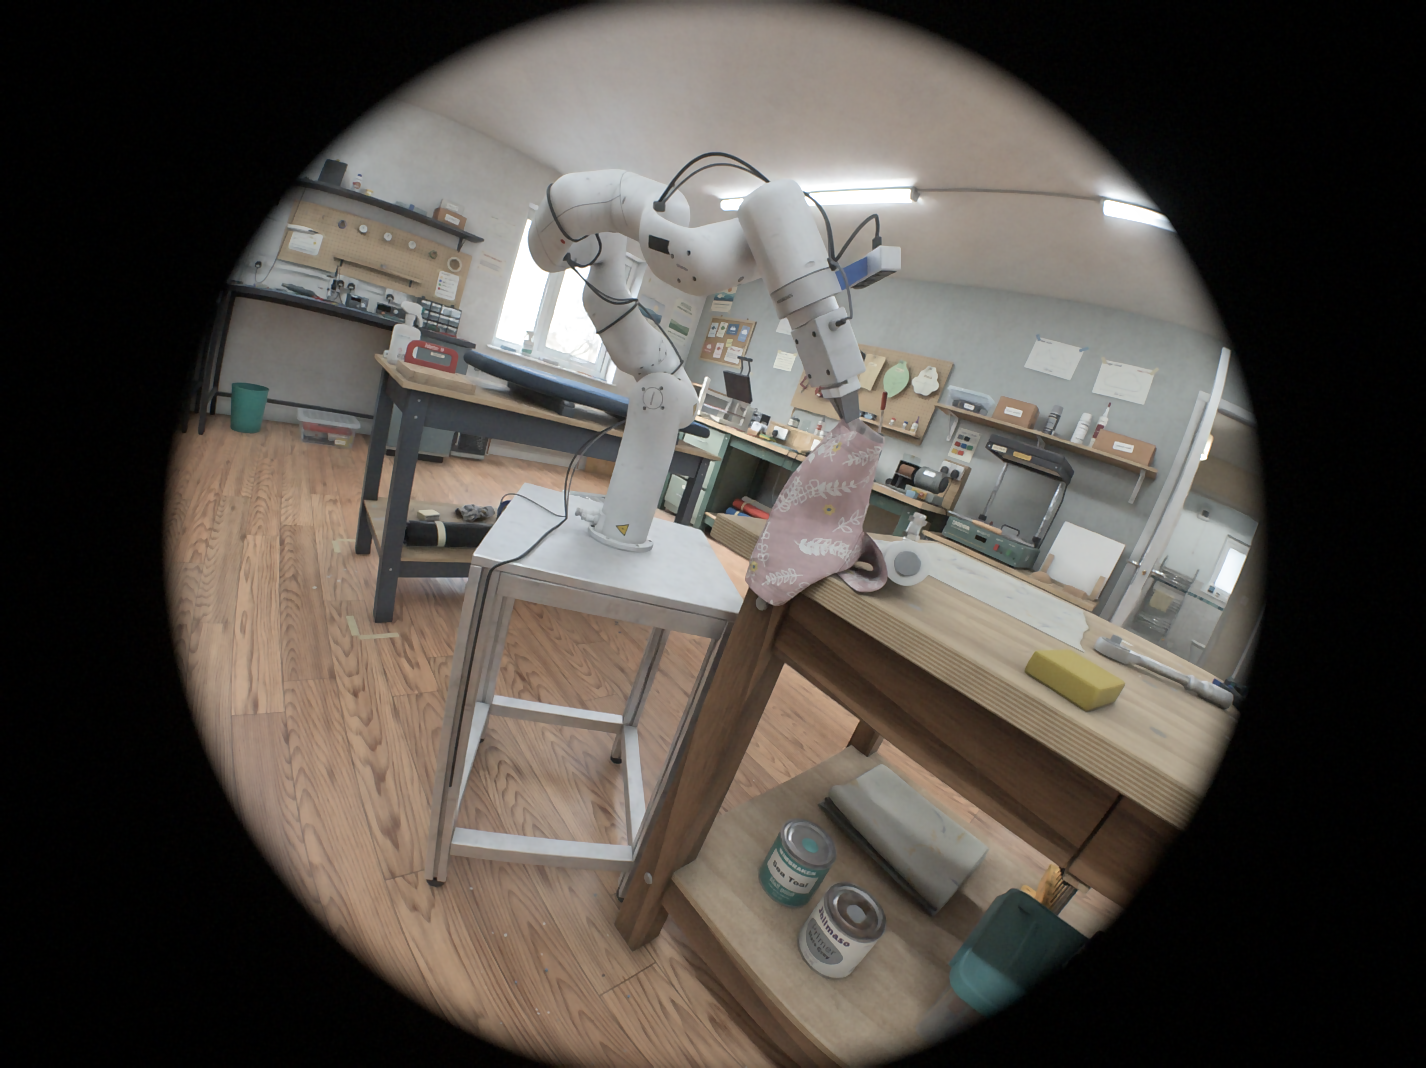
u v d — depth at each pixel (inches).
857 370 20.06
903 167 82.00
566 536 32.20
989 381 119.01
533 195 137.55
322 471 97.82
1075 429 101.37
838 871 35.00
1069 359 105.74
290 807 32.33
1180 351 88.87
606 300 29.72
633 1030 27.27
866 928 26.17
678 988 31.23
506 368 61.12
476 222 131.00
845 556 21.35
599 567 29.08
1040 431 110.34
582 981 29.60
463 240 130.99
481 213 130.73
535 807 42.61
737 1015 30.33
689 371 199.71
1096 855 15.12
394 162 110.01
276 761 35.42
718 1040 28.09
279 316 108.43
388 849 33.29
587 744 52.84
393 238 118.20
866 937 25.47
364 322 121.38
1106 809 15.22
